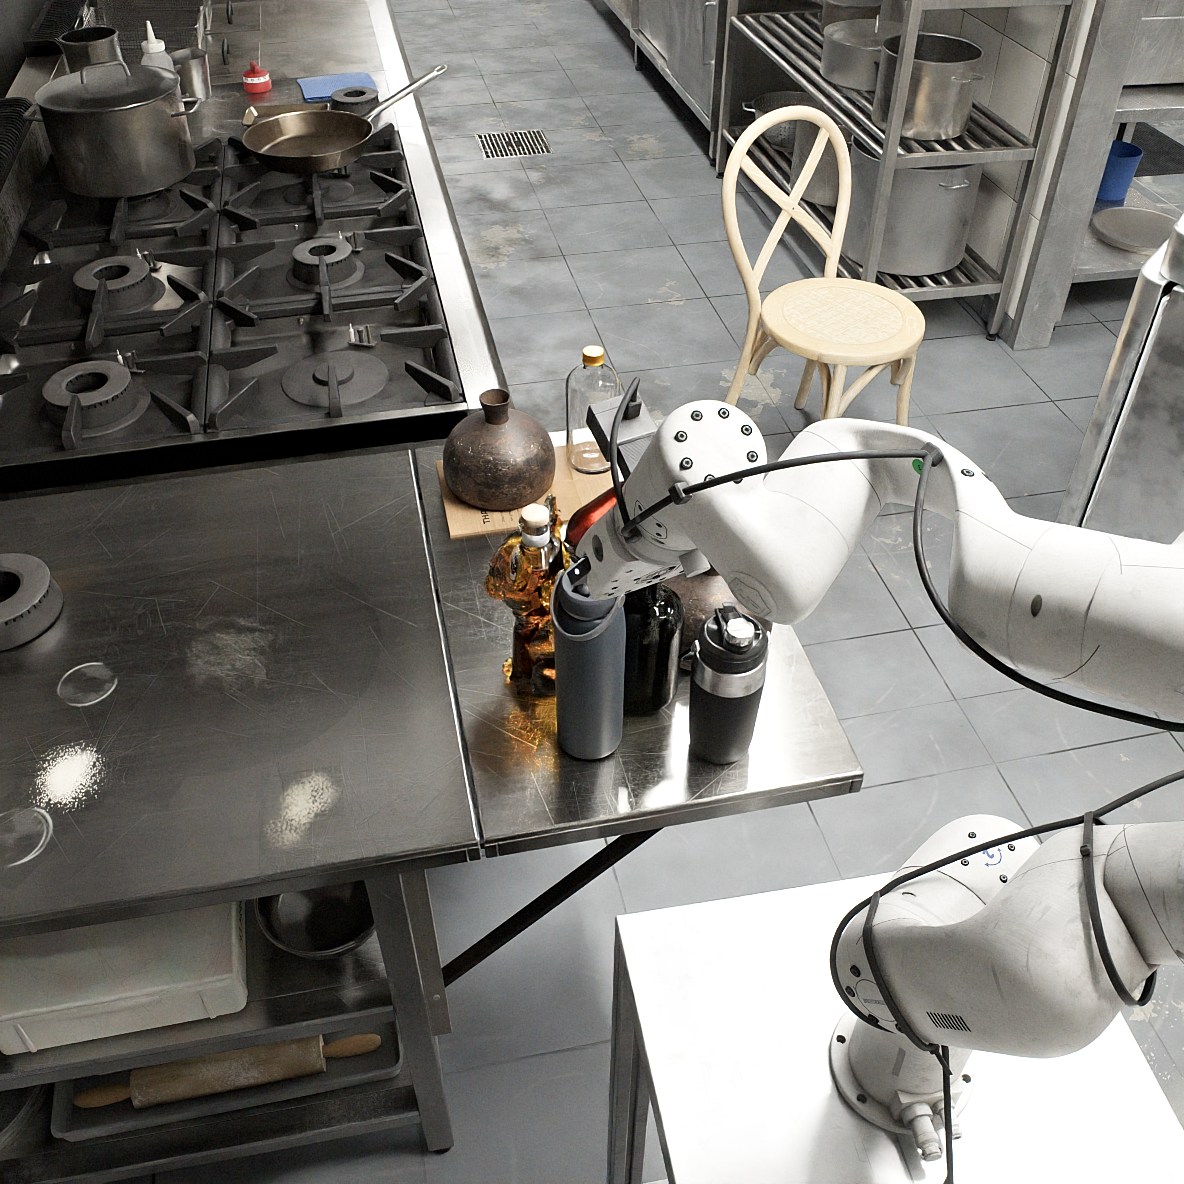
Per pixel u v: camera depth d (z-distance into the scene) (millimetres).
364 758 1264
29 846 1173
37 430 1797
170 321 1902
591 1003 1929
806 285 2875
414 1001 1417
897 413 2953
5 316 1944
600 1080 1829
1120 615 561
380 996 1423
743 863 2140
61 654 1383
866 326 2730
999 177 3475
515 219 4262
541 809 1212
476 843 1186
